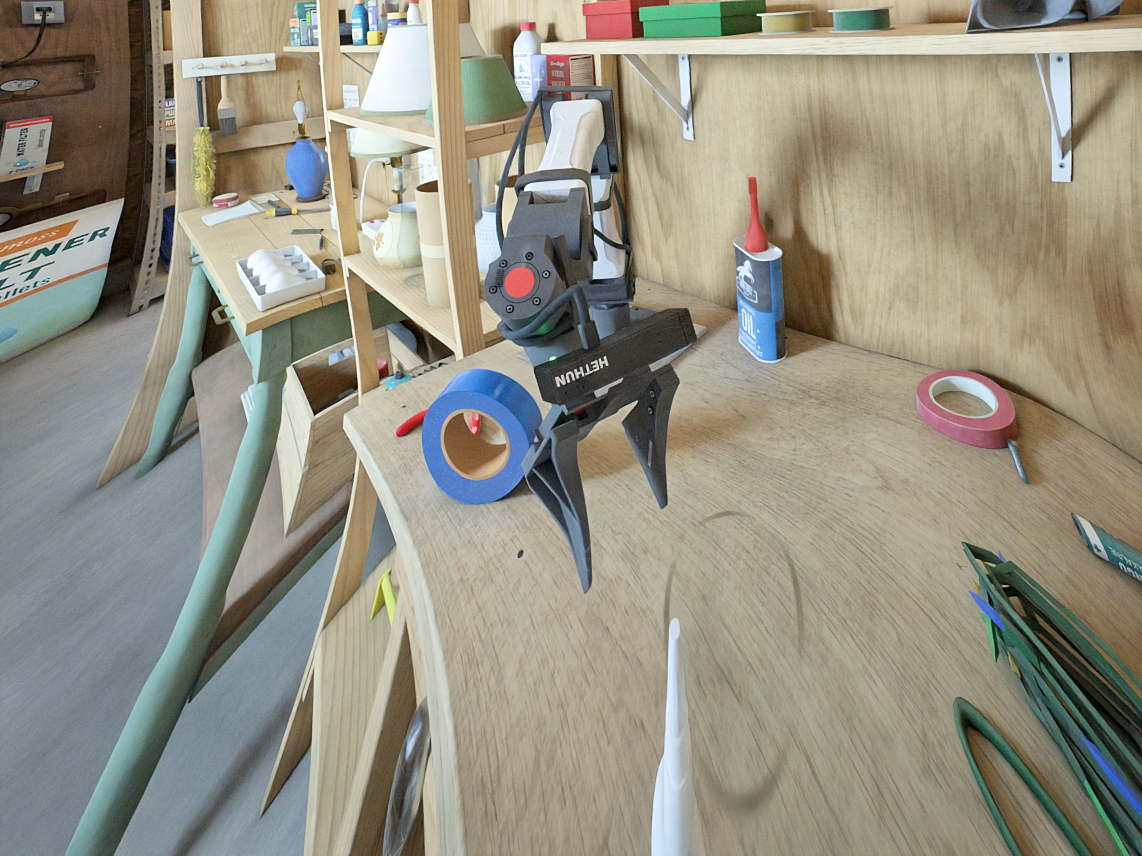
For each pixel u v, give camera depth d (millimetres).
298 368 1647
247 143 2262
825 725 475
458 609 543
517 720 491
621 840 456
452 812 481
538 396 806
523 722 490
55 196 3196
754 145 1011
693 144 1105
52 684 1667
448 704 508
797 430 699
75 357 2827
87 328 3045
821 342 913
